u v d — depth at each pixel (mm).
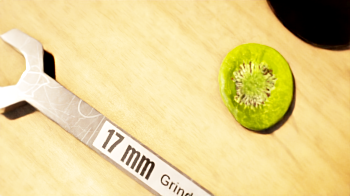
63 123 174
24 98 175
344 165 193
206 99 194
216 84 197
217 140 189
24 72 186
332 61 208
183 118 189
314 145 194
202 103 193
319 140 195
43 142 178
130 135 176
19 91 176
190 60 198
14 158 175
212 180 183
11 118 179
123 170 171
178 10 206
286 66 199
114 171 178
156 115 188
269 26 210
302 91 201
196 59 199
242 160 187
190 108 191
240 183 184
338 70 207
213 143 188
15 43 182
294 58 206
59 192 173
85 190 175
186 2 208
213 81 197
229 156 187
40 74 179
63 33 194
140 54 196
